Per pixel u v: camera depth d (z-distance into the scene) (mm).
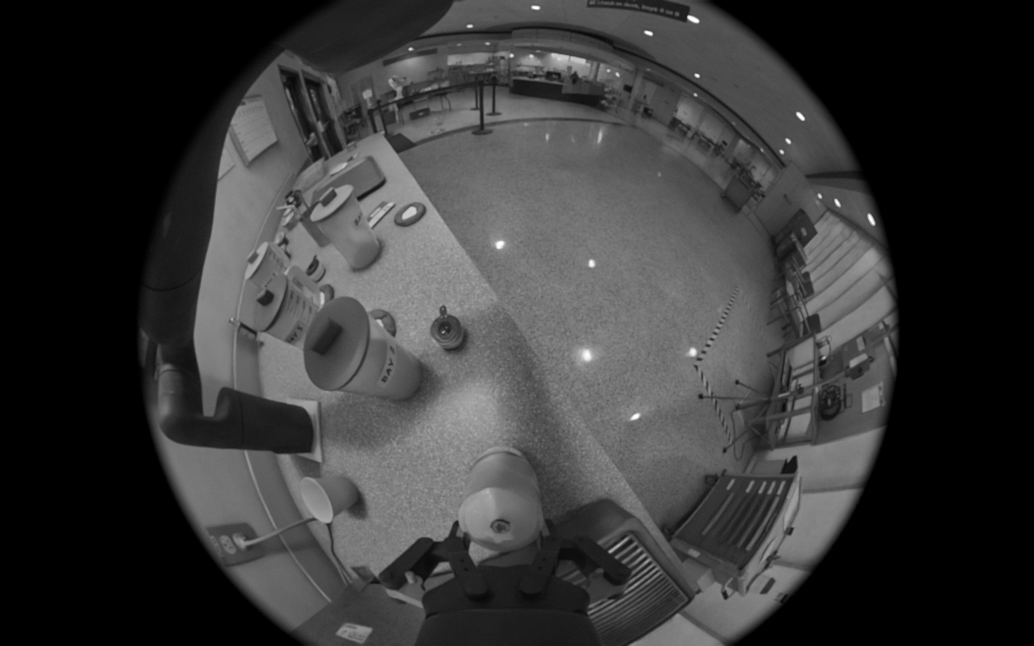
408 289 376
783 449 622
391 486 251
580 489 270
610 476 278
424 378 321
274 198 425
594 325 1375
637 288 1508
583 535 101
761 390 1235
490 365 336
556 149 2328
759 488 424
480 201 1759
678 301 1503
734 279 1731
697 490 943
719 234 2048
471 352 341
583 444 298
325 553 140
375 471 257
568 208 1785
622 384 1244
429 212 455
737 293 1652
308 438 233
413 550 76
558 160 2178
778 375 988
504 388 324
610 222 1763
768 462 523
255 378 249
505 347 347
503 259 1519
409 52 2240
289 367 297
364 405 295
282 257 307
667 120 5697
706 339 1396
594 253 1597
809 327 871
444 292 376
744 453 1008
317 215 231
